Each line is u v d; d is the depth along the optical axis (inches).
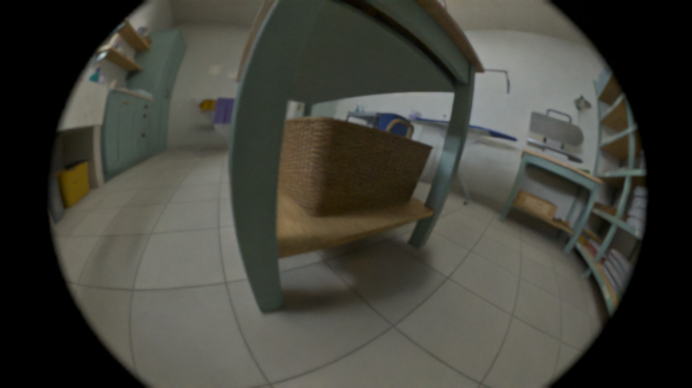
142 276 8.03
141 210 17.47
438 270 20.59
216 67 68.04
